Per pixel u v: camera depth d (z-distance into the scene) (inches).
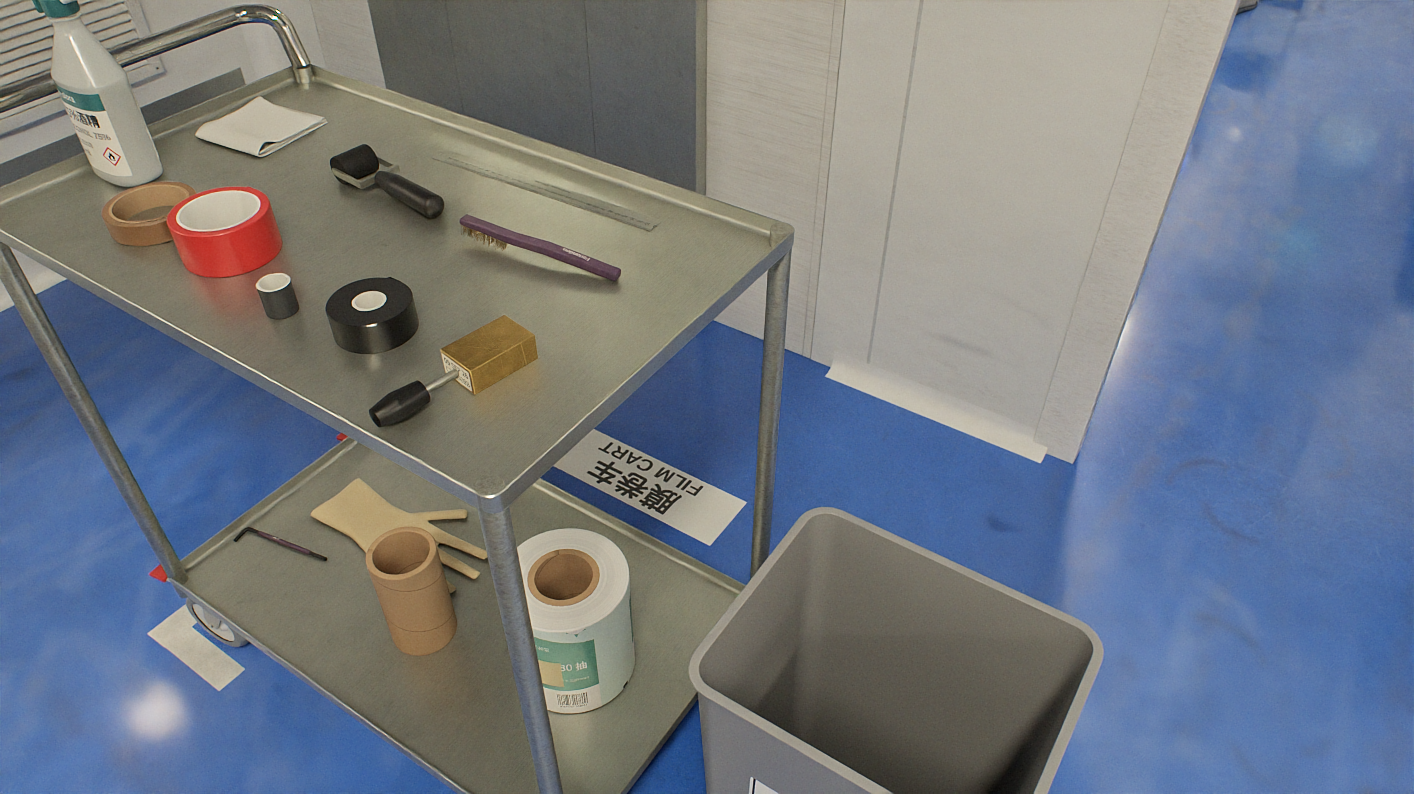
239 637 62.01
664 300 38.32
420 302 38.14
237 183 45.11
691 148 78.87
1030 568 69.44
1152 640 64.92
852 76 69.22
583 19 77.63
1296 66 136.84
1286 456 78.08
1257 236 102.93
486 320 37.29
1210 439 79.52
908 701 50.31
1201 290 95.40
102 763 57.94
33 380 84.30
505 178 45.47
